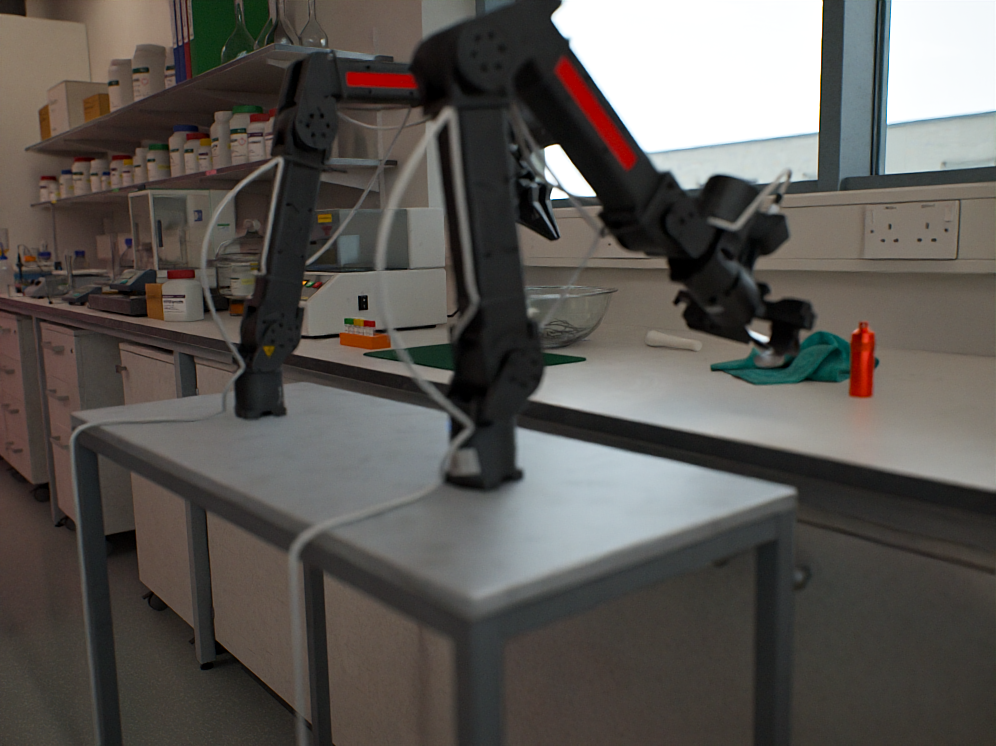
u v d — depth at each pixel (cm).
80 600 293.8
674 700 109.5
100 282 332.0
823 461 83.9
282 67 259.1
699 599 104.6
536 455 93.6
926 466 79.6
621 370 139.2
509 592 59.4
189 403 129.3
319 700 151.1
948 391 114.8
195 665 246.4
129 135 400.8
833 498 87.0
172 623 274.0
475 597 57.6
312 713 152.6
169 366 240.5
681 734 109.2
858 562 88.1
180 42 303.4
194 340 211.3
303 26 311.3
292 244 116.9
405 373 141.9
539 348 82.3
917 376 126.8
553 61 80.2
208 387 222.3
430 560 64.0
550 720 129.1
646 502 76.4
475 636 57.9
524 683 133.0
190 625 272.2
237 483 85.8
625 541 66.9
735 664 101.5
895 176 174.9
